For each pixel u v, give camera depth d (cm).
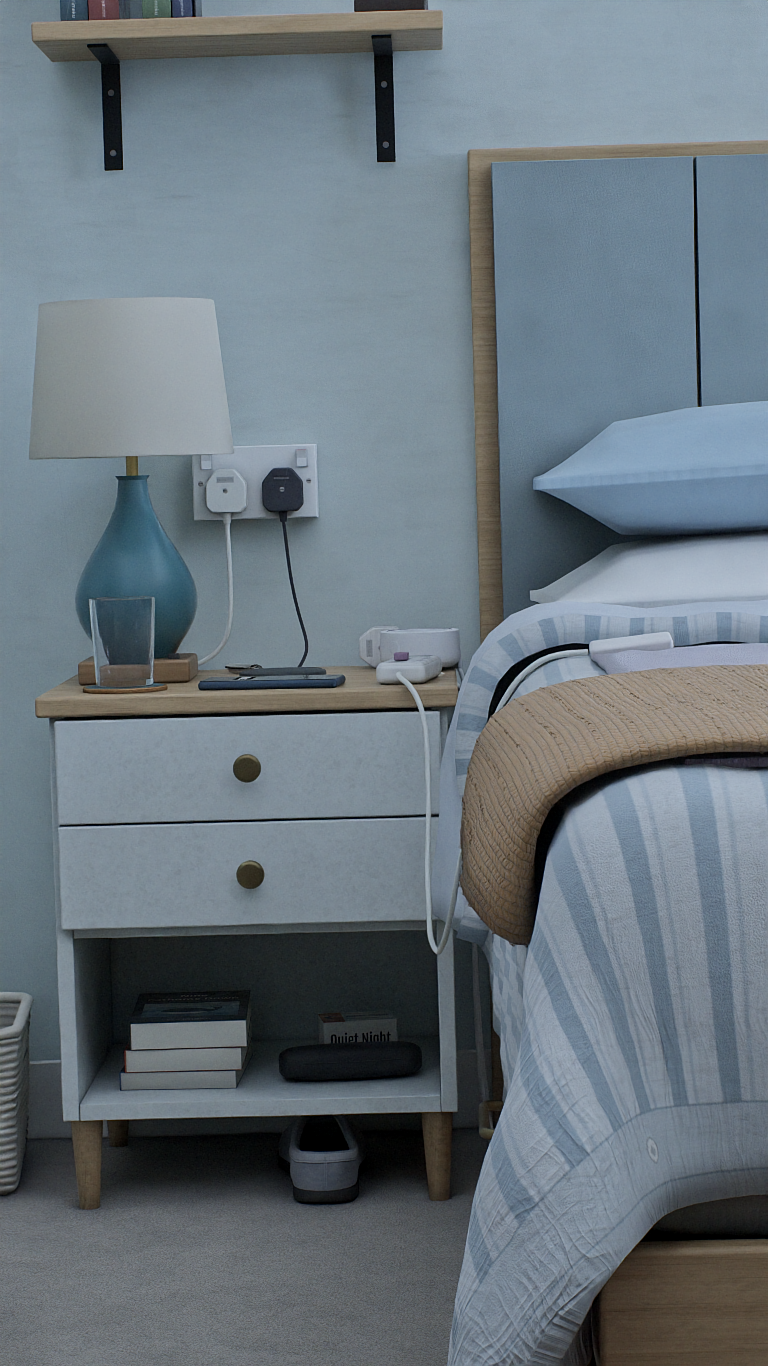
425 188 371.4
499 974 277.3
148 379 345.7
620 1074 170.8
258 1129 378.2
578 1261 163.8
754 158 362.5
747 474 323.2
